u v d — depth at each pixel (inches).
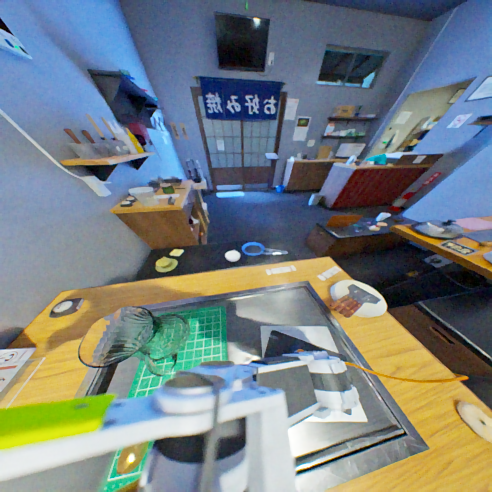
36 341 14.99
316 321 17.21
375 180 88.73
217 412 2.74
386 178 88.89
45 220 20.23
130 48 61.02
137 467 9.41
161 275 34.37
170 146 93.47
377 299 17.50
